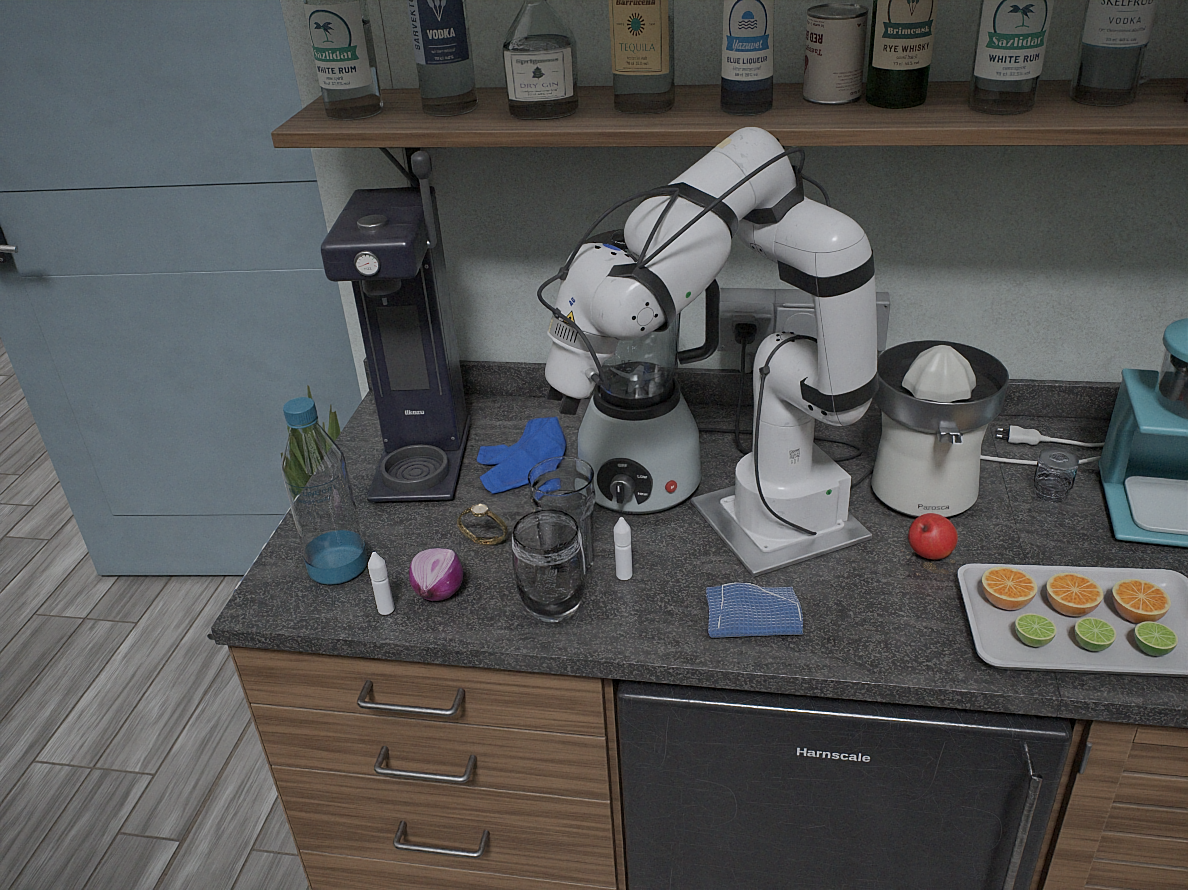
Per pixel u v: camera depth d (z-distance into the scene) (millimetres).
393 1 1505
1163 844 1324
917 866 1392
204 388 2523
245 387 2514
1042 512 1469
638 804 1420
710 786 1374
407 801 1538
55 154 2223
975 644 1238
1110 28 1246
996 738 1240
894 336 1658
